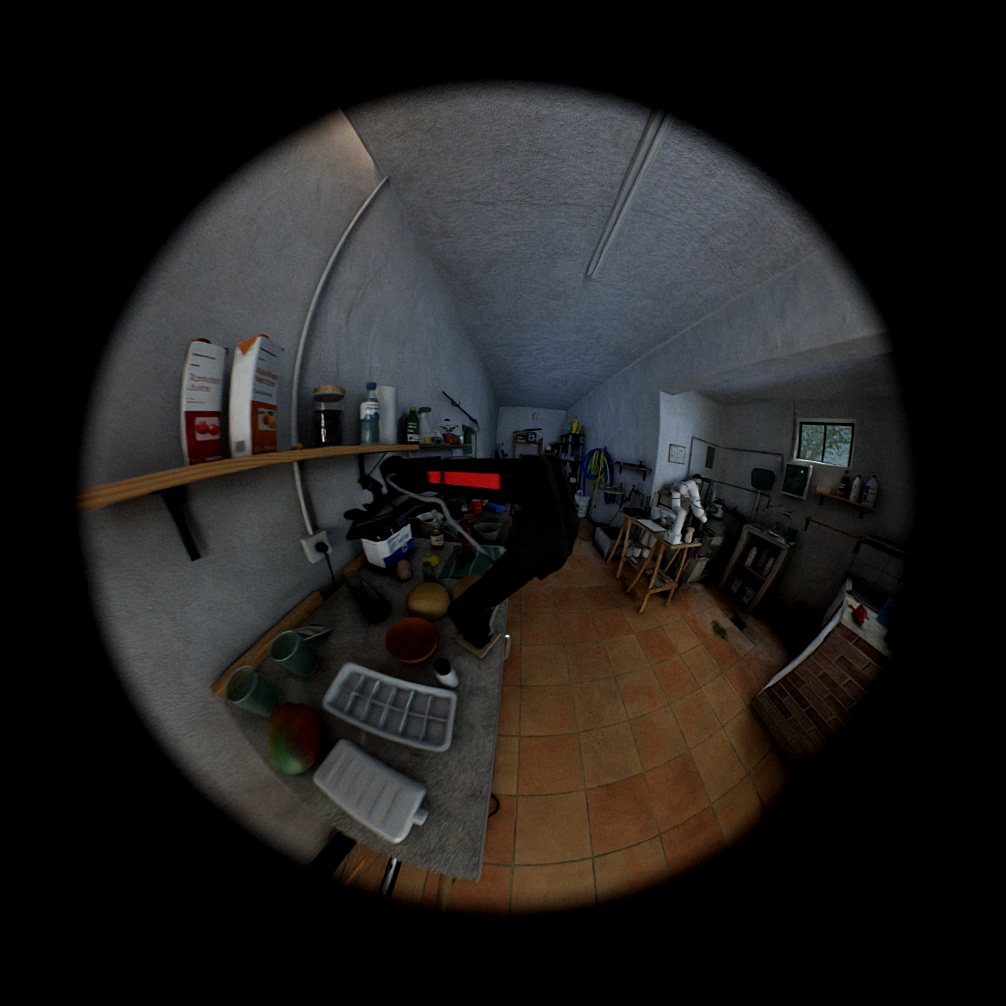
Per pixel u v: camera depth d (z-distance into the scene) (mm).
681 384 1014
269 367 104
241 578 124
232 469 77
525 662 879
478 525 980
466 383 1870
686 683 395
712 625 689
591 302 869
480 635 300
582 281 661
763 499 727
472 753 99
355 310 310
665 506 1591
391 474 304
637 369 1634
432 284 654
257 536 187
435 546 725
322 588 373
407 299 529
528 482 151
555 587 1626
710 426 1312
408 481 271
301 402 277
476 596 255
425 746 90
